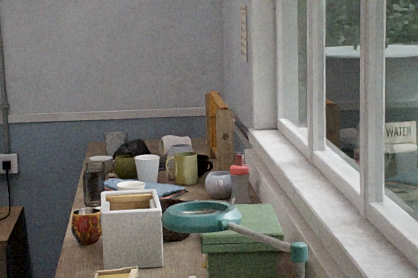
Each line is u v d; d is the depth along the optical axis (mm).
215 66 4203
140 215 2332
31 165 4211
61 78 4155
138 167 3261
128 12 4130
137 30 4147
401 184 3752
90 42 4139
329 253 1987
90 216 2558
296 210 2352
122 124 4213
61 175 4230
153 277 2285
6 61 4124
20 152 4197
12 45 4114
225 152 3276
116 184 3141
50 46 4128
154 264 2357
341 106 3735
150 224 2339
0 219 3984
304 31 8081
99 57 4153
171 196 3082
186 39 4171
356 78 3700
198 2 4148
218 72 4208
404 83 3697
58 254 4291
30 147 4197
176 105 4218
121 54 4159
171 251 2495
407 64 3692
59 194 4244
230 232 2030
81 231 2557
